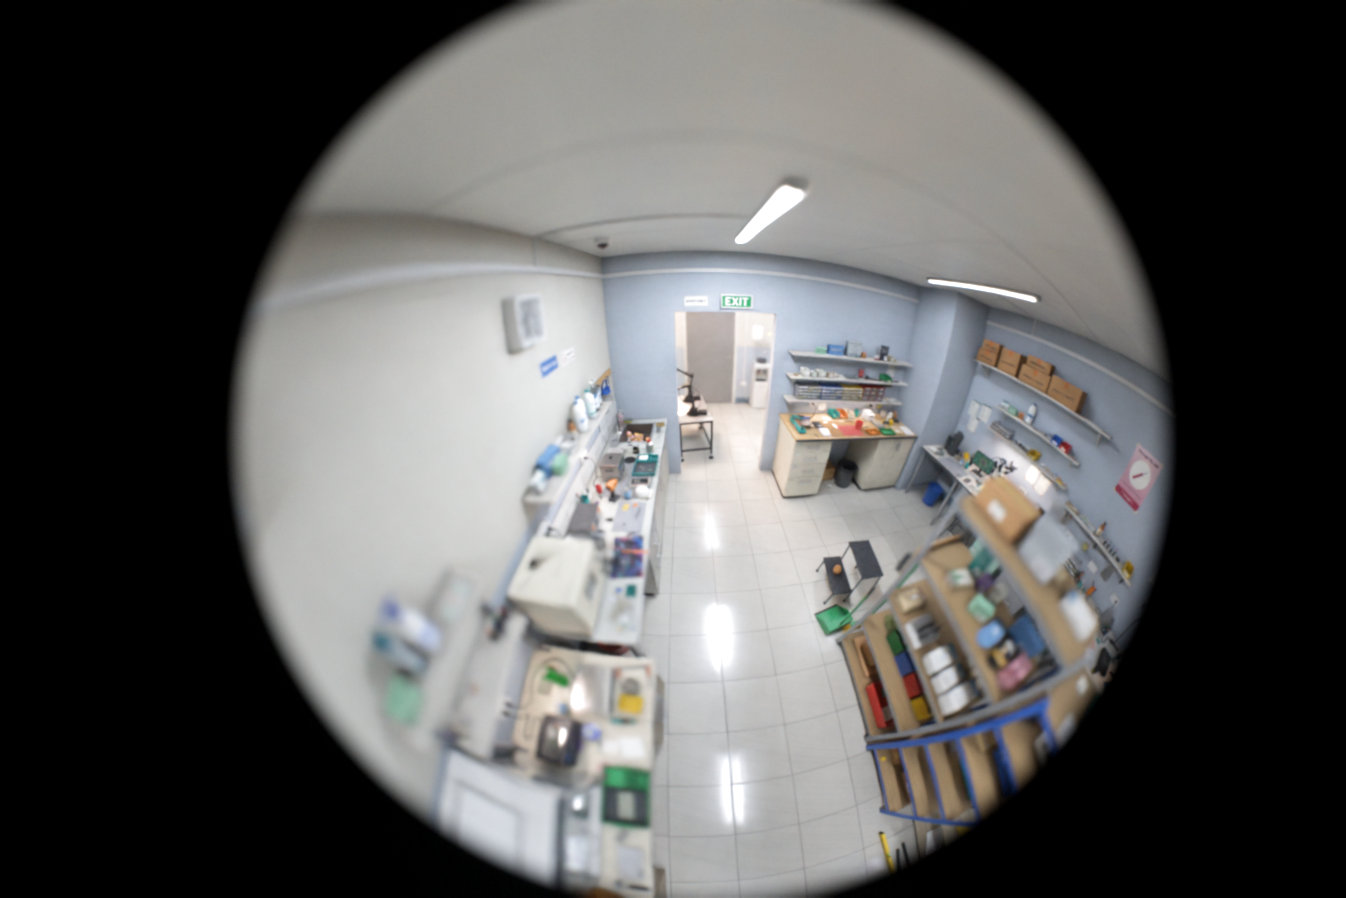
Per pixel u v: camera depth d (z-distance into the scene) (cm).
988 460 204.2
